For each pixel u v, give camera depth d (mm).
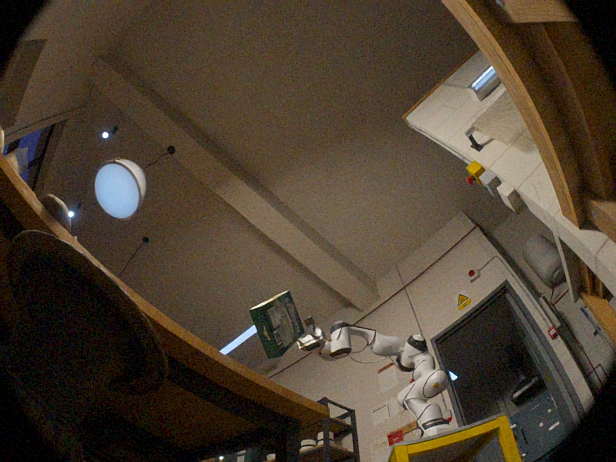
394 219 3544
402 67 2769
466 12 376
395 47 2674
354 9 2503
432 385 1109
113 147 3118
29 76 1489
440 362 2381
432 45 2633
